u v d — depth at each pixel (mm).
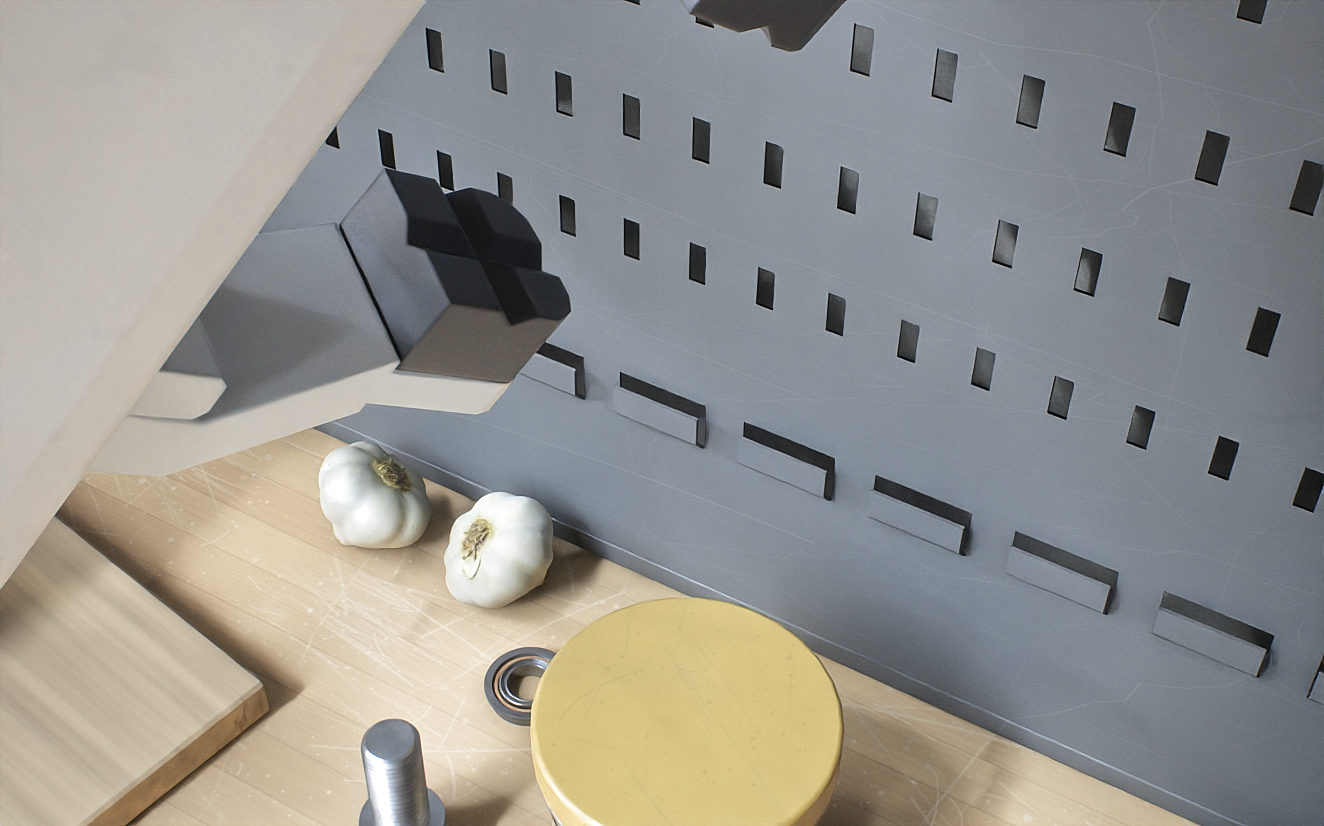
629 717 569
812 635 694
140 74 113
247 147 123
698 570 707
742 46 539
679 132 573
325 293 170
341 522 717
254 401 161
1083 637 617
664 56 557
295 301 169
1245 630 686
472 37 595
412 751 590
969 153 520
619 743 561
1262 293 497
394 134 644
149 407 154
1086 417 557
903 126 526
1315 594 552
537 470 723
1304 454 523
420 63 615
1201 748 620
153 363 138
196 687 665
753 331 610
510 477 735
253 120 121
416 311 167
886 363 587
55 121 114
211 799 651
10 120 112
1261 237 487
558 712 570
